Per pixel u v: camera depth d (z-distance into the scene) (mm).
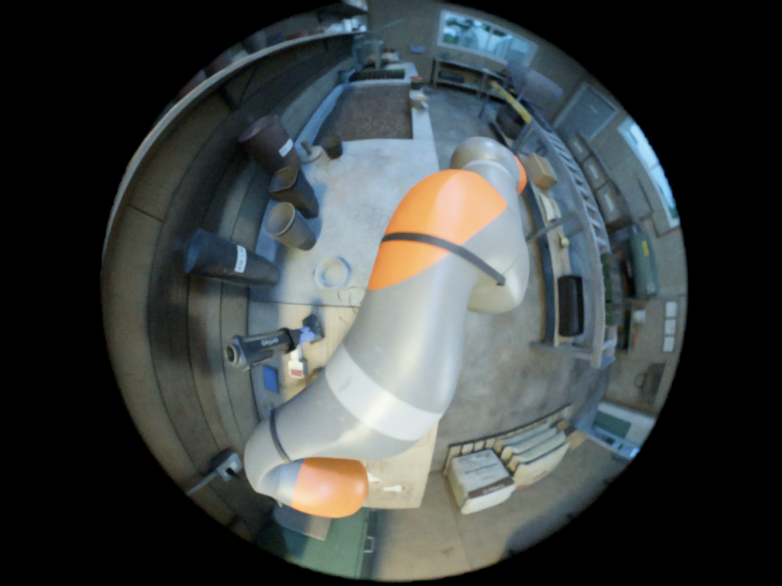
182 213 193
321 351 517
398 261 128
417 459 461
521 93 674
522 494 476
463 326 134
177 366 177
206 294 329
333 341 521
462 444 1181
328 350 517
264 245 562
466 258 121
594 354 589
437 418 121
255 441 92
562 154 770
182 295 233
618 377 944
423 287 117
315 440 96
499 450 1064
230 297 440
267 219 380
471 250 124
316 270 502
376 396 108
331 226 567
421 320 115
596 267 638
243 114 238
